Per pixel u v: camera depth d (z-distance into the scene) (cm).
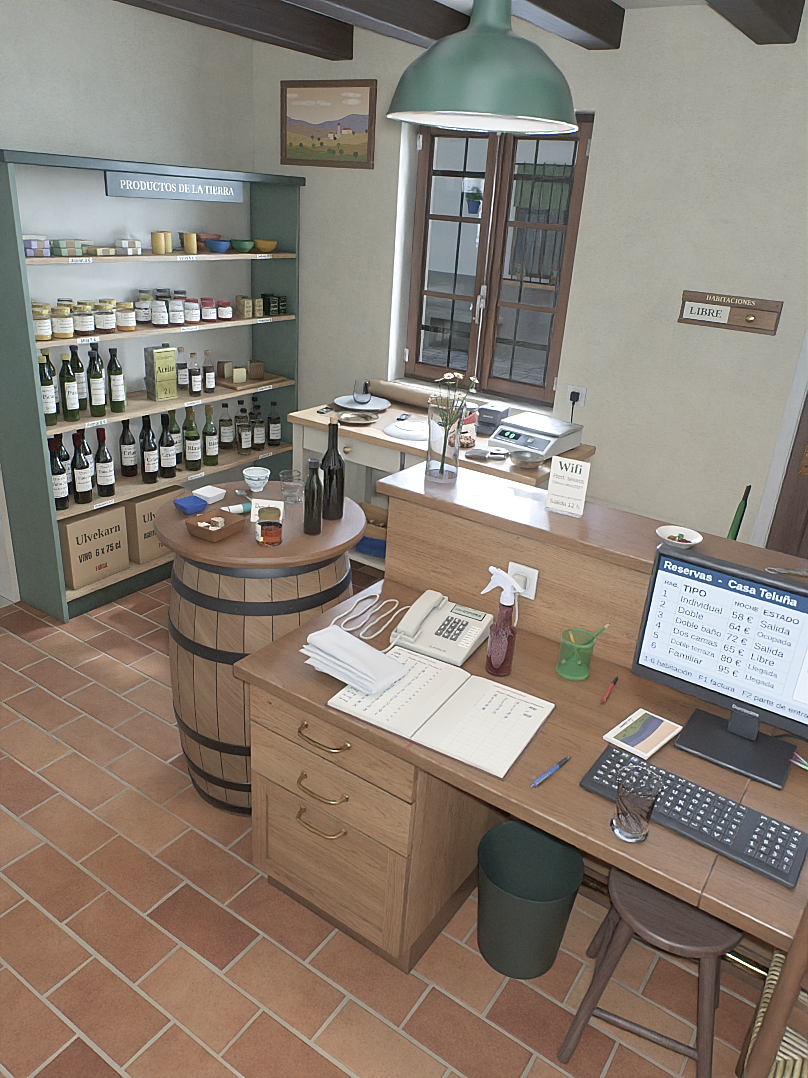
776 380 296.5
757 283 290.7
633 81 293.8
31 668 311.7
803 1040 142.5
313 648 185.8
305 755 188.5
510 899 188.5
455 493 214.5
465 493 215.1
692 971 206.8
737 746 168.8
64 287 334.4
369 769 177.1
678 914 167.5
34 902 212.7
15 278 288.5
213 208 386.9
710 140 285.7
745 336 298.2
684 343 311.4
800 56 263.6
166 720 287.5
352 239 382.9
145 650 328.9
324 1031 185.1
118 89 332.2
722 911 131.8
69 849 229.7
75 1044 178.7
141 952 200.8
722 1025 193.4
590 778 155.9
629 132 299.7
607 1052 185.1
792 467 302.5
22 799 246.6
